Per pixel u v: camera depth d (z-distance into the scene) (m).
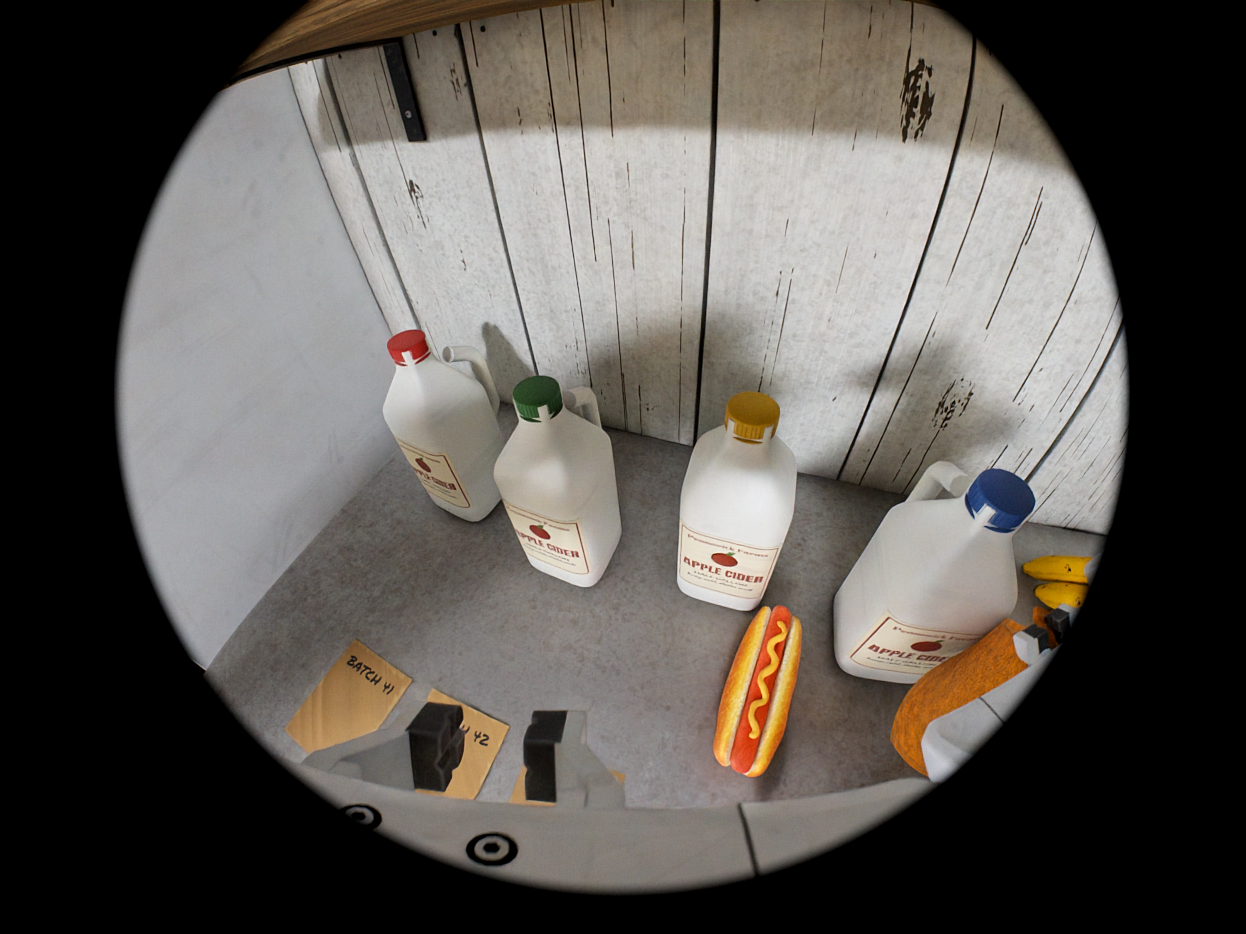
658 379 0.574
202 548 0.479
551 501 0.374
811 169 0.353
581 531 0.405
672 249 0.450
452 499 0.525
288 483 0.591
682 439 0.633
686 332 0.510
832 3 0.271
